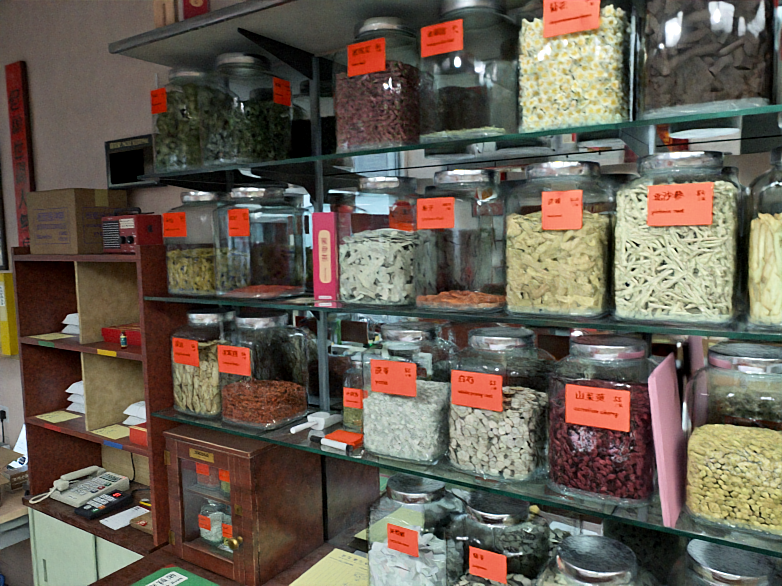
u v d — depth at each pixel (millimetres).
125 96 2260
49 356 2351
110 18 2266
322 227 1578
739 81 1000
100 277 2125
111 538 1998
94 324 2112
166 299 1912
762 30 979
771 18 1017
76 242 2098
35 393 2313
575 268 1153
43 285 2323
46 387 2346
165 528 1939
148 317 1861
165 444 1928
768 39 999
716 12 1003
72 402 2433
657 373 1078
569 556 1180
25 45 2591
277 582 1702
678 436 1191
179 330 1957
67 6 2404
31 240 2245
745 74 988
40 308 2317
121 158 2232
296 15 1452
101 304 2131
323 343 1838
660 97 1058
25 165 2630
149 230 1950
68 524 2191
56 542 2248
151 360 1875
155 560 1832
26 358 2281
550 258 1181
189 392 1803
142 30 2175
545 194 1162
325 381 1852
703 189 1019
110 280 2156
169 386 1933
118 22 2243
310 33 1584
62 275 2382
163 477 1926
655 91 1061
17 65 2592
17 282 2245
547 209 1163
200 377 1771
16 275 2241
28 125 2615
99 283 2122
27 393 2288
